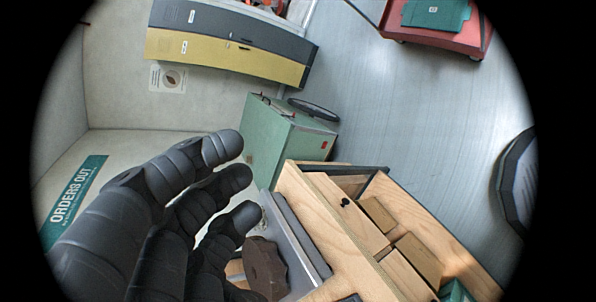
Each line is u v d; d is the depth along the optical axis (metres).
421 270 0.506
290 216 0.541
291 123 0.935
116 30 0.916
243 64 1.476
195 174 0.069
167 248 0.051
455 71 0.618
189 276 0.062
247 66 1.506
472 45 0.388
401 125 0.998
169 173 0.055
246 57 1.442
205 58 1.281
